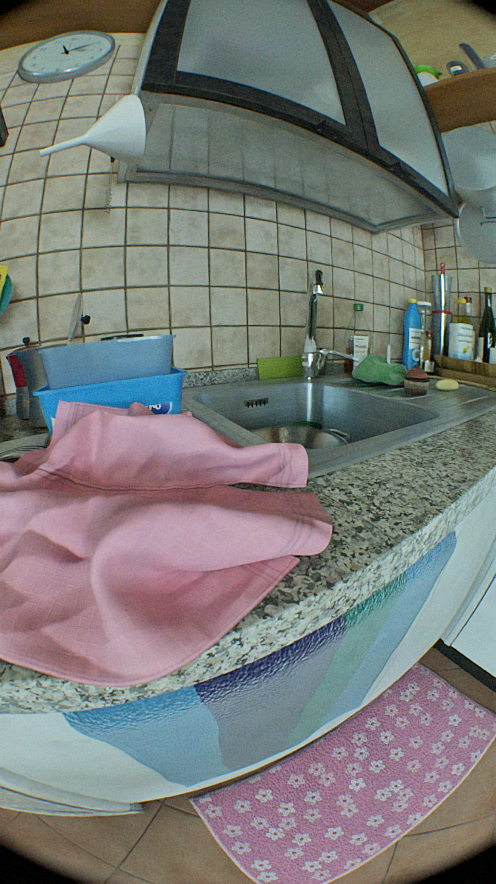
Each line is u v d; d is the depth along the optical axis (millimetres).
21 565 110
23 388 450
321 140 366
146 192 524
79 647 85
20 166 348
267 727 199
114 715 99
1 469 166
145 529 116
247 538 131
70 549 134
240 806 286
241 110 286
